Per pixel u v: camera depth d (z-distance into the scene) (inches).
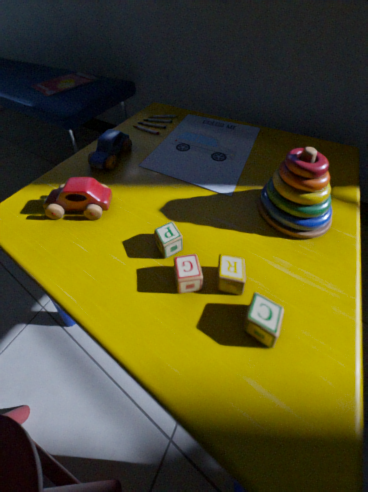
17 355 25.51
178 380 10.16
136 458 19.45
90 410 21.83
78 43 52.61
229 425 9.05
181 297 12.83
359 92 28.89
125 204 18.56
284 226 15.45
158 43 41.32
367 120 29.74
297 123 34.57
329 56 28.90
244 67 35.09
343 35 27.29
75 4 47.82
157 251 15.13
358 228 15.59
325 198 14.37
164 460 19.28
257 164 21.48
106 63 50.64
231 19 33.08
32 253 15.58
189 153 23.48
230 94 38.27
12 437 13.98
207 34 35.88
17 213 18.52
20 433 14.10
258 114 37.21
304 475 8.05
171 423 20.87
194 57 38.78
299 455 8.39
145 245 15.53
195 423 9.15
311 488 7.83
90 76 48.58
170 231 14.74
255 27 31.89
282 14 29.57
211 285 13.23
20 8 58.40
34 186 20.98
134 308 12.54
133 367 10.62
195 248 15.13
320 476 8.01
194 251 14.96
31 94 42.93
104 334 11.68
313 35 28.82
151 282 13.58
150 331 11.66
